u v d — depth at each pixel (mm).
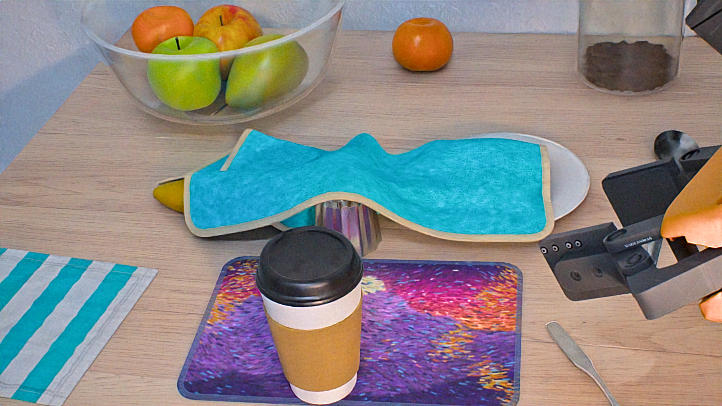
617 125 958
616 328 737
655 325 736
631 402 678
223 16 1059
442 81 1052
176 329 771
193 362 737
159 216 893
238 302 787
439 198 841
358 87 1054
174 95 937
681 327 733
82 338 769
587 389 691
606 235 447
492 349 725
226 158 958
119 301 801
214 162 954
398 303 772
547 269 796
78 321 785
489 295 772
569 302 763
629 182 496
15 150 1381
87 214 904
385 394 697
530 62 1071
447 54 1055
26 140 1368
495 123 977
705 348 714
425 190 844
